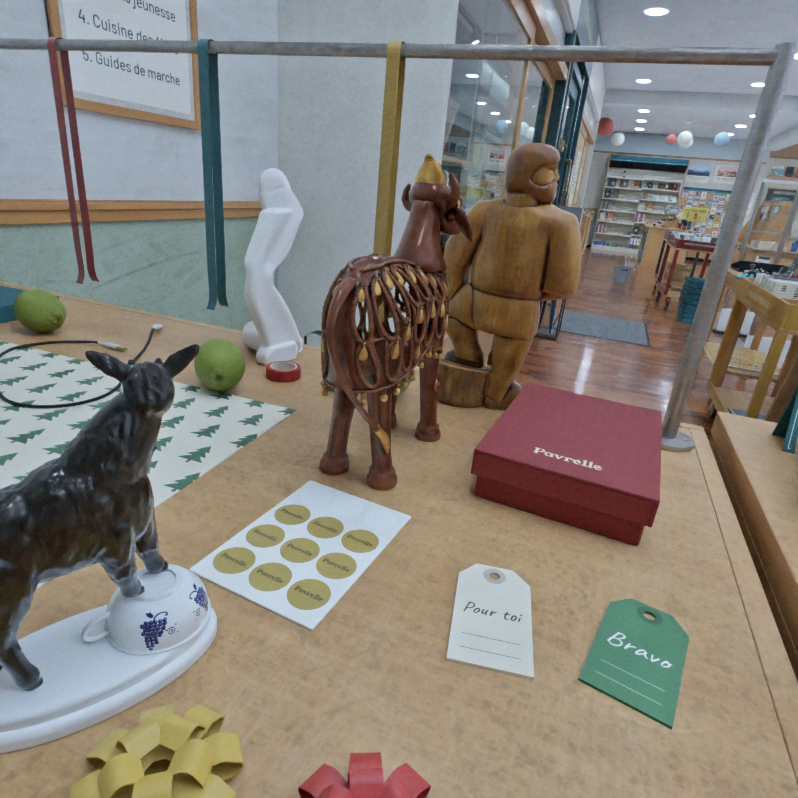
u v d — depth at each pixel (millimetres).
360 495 464
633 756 267
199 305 1704
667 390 3690
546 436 498
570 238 562
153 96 1368
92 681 260
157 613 277
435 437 573
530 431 505
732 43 5717
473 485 497
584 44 4548
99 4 1187
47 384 622
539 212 572
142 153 1385
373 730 267
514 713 283
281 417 595
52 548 231
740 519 513
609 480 430
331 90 1777
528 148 556
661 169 13459
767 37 5421
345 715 273
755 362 3620
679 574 403
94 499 237
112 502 244
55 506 229
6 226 1114
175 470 474
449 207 489
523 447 472
